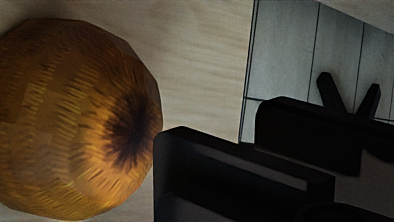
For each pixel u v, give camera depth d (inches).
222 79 10.76
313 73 75.37
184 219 5.16
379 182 5.63
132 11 9.02
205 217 5.00
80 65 6.96
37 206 7.25
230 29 10.78
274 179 4.84
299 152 6.16
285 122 6.20
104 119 6.94
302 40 72.70
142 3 9.15
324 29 76.33
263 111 6.36
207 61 10.41
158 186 5.74
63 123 6.80
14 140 6.81
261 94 67.50
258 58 66.39
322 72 76.32
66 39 7.13
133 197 9.43
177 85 9.92
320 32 75.66
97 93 6.96
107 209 7.68
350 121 5.83
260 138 6.45
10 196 7.22
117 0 8.78
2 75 6.98
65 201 7.17
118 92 7.09
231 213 4.90
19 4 7.58
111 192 7.35
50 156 6.82
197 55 10.20
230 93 10.97
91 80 6.97
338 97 77.15
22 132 6.79
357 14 71.25
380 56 89.41
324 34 76.45
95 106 6.91
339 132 5.81
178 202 5.17
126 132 7.13
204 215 5.00
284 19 69.39
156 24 9.42
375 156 5.61
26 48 7.07
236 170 5.08
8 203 7.53
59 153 6.83
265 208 4.95
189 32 10.00
